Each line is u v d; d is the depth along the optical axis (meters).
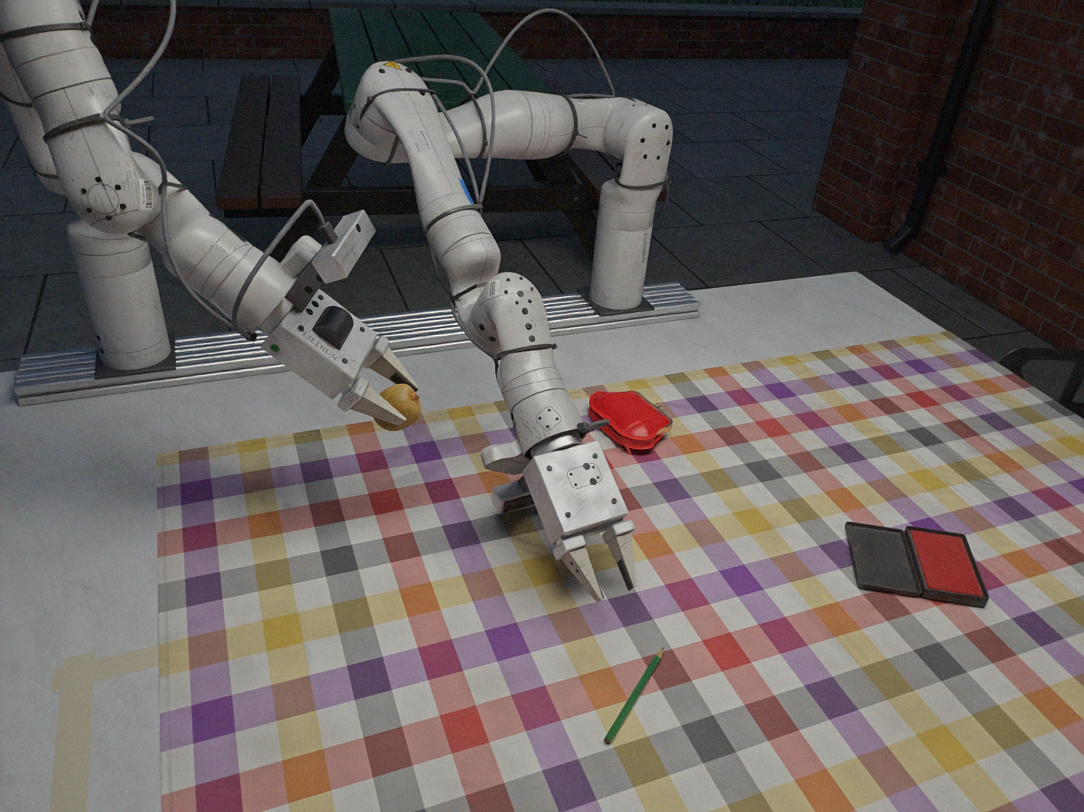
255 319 0.813
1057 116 3.030
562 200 3.071
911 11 3.465
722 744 0.781
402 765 0.739
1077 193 2.999
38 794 0.694
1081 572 1.014
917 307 3.366
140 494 1.005
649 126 1.247
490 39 3.469
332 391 0.857
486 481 1.072
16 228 3.342
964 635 0.916
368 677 0.812
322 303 0.865
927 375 1.386
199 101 4.982
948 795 0.755
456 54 3.187
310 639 0.845
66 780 0.705
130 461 1.054
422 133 0.993
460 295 0.975
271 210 2.829
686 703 0.815
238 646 0.831
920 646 0.898
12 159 3.963
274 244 0.729
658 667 0.849
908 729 0.810
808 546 1.016
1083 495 1.144
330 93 3.789
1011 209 3.264
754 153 4.961
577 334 1.414
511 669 0.833
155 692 0.782
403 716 0.780
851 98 3.864
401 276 3.242
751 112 5.759
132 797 0.698
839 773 0.765
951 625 0.927
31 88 0.717
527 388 0.905
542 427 0.886
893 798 0.748
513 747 0.762
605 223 1.352
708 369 1.348
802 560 0.995
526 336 0.921
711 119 5.526
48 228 3.364
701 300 1.557
